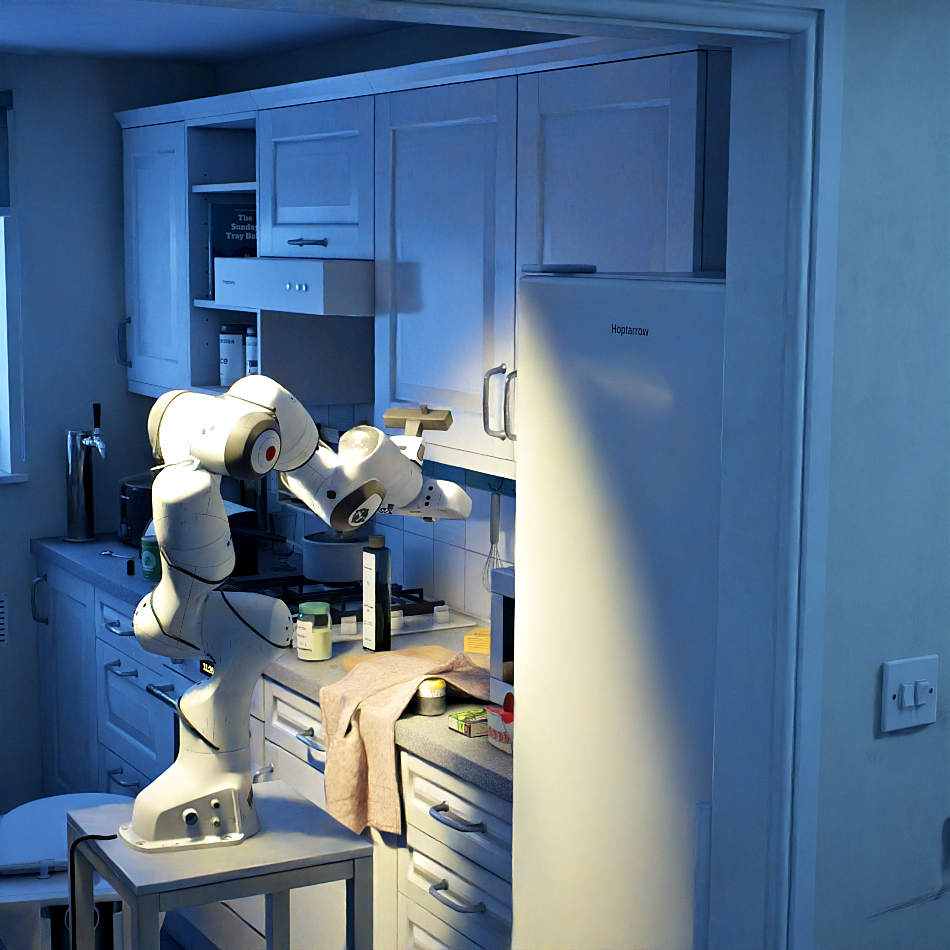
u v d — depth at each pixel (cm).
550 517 263.2
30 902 371.8
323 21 415.9
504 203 333.2
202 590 270.2
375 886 339.7
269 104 419.8
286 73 486.1
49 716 513.8
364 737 335.6
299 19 412.4
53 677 508.8
